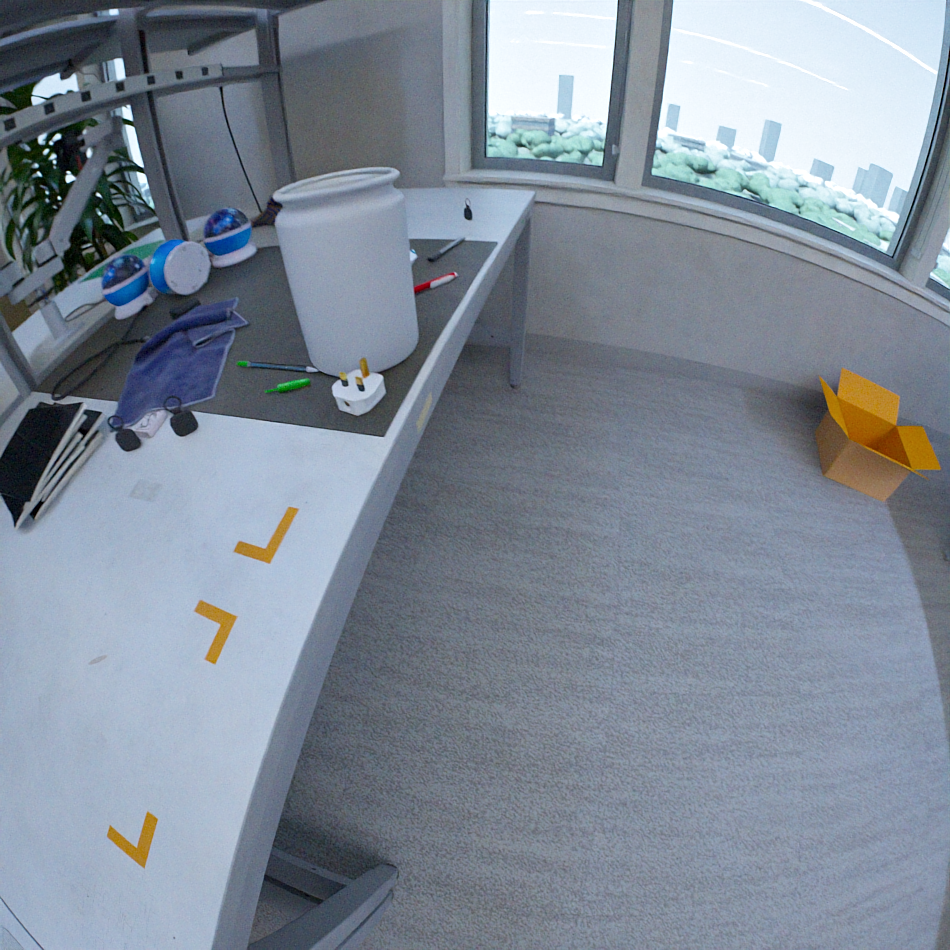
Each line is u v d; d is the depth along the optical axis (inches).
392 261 14.90
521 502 53.91
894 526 50.62
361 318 15.63
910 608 40.56
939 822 18.81
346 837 27.18
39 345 25.18
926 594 41.60
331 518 13.02
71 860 3.88
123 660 8.88
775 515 52.66
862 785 26.42
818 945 14.26
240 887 5.77
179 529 12.35
